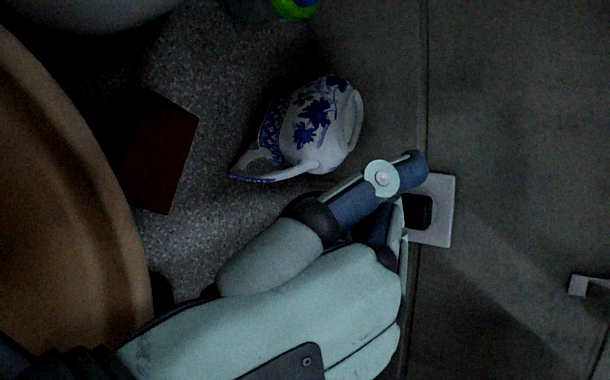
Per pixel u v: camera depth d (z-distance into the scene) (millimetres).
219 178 350
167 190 242
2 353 64
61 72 209
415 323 442
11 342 69
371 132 421
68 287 158
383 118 408
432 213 390
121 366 74
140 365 78
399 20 369
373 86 406
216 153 343
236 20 337
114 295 154
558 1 275
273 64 394
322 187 480
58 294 160
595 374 318
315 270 100
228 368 80
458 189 377
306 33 438
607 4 250
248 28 353
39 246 154
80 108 226
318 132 307
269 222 424
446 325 418
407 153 136
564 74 289
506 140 337
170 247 309
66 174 135
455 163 373
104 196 129
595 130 284
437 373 438
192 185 323
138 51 257
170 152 240
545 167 319
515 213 346
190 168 318
